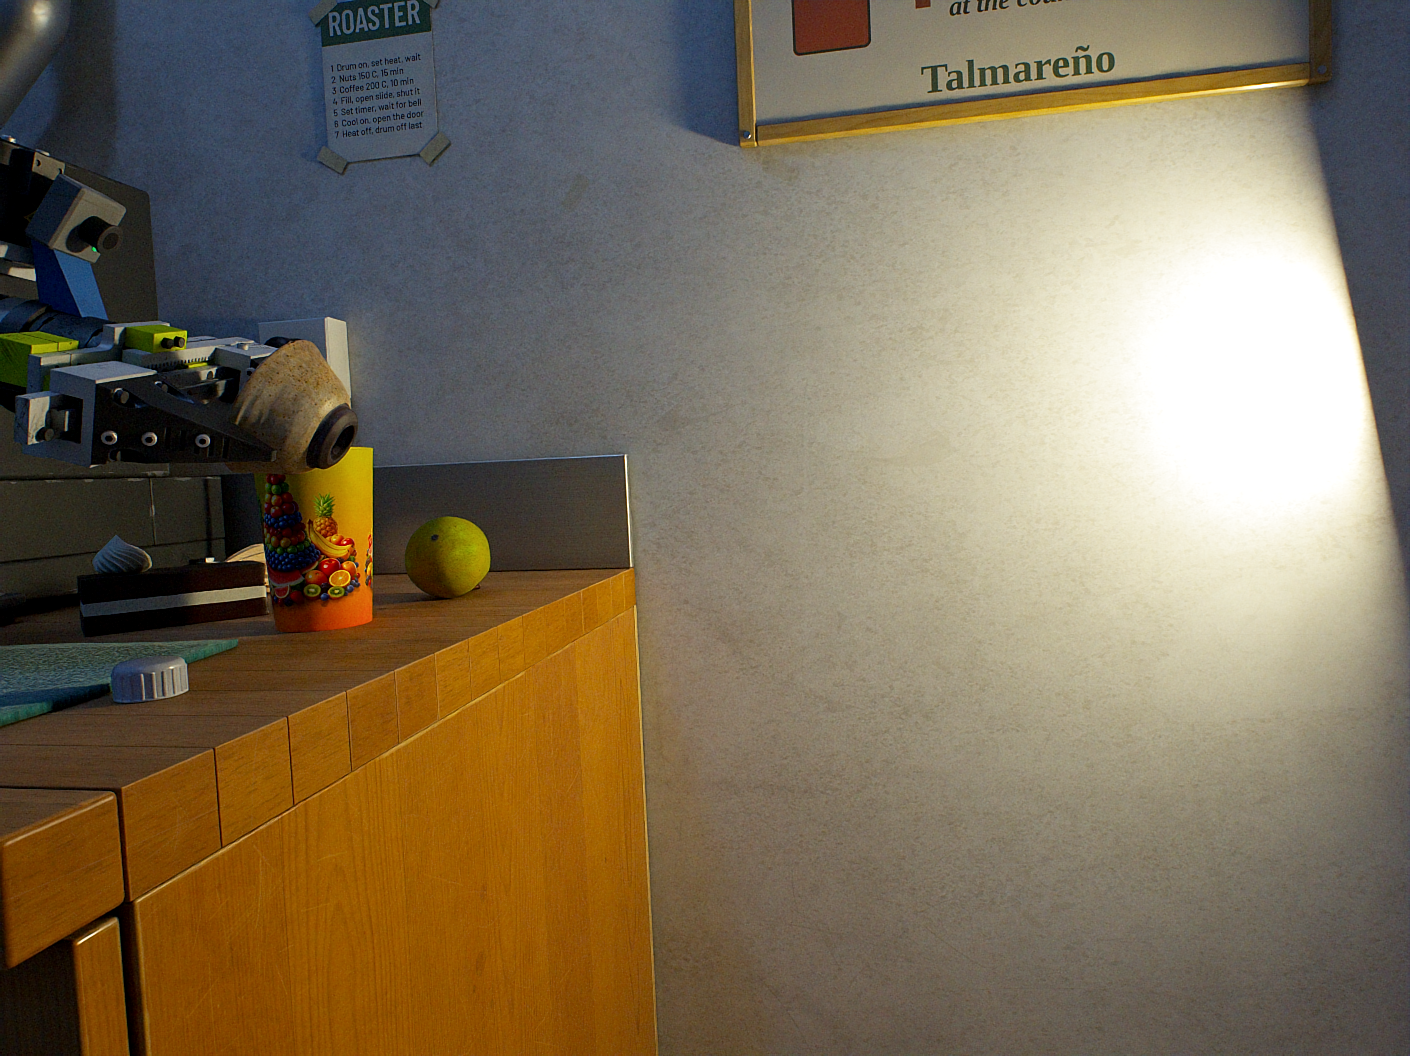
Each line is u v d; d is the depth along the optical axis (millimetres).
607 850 819
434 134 955
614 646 862
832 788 921
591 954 765
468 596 762
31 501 769
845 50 866
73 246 463
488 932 571
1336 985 845
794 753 926
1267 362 823
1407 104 791
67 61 1031
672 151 911
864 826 917
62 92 1035
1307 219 811
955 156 862
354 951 427
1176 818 862
